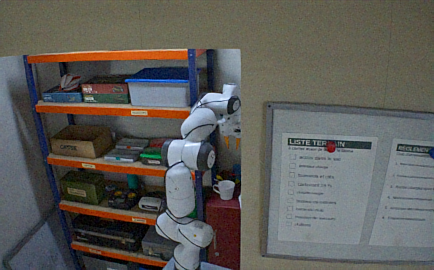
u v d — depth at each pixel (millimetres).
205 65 2256
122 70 2393
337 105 765
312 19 704
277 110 780
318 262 946
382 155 764
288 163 824
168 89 2128
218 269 1764
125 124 2557
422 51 672
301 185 839
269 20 726
